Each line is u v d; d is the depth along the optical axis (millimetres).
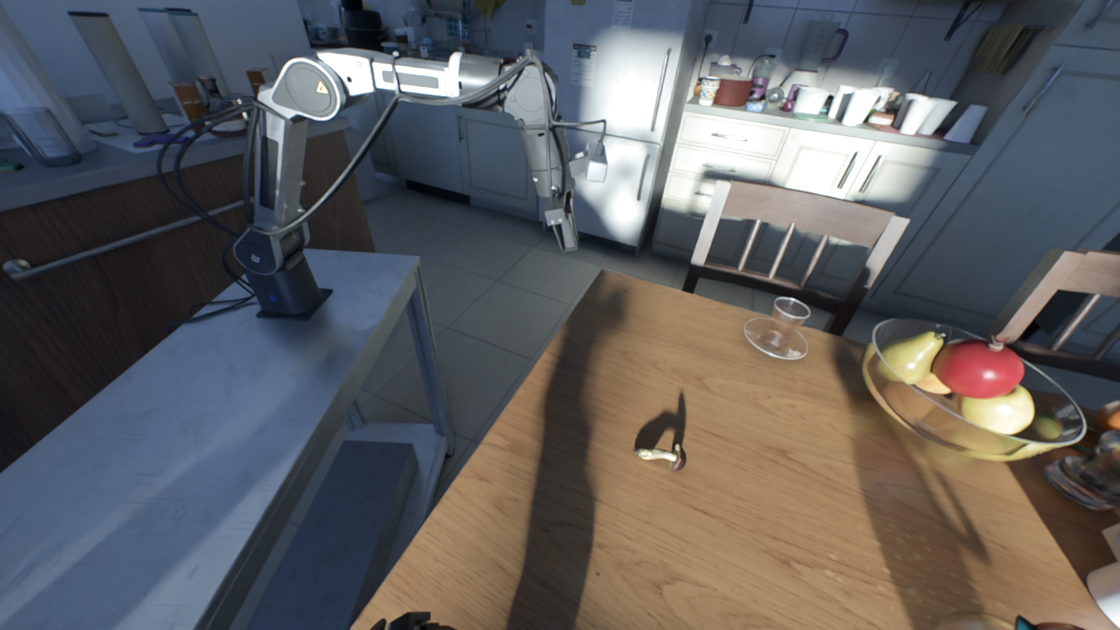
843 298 983
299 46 1797
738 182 960
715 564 420
